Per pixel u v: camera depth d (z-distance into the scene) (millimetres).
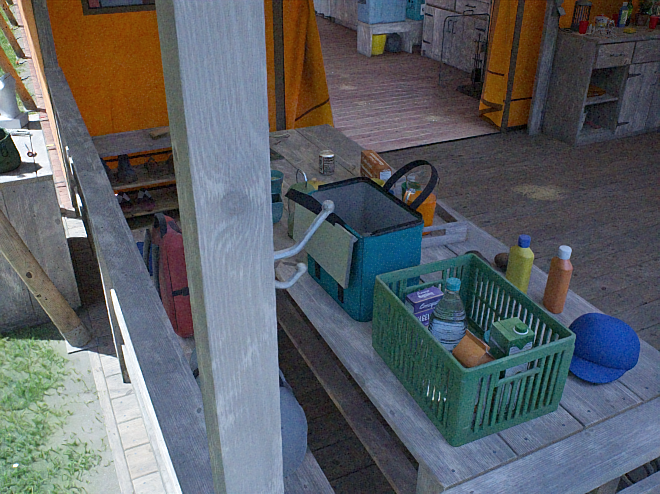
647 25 5299
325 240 1749
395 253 1711
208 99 485
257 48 484
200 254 545
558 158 4958
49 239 2821
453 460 1346
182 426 1169
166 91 529
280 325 3022
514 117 5458
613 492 1851
